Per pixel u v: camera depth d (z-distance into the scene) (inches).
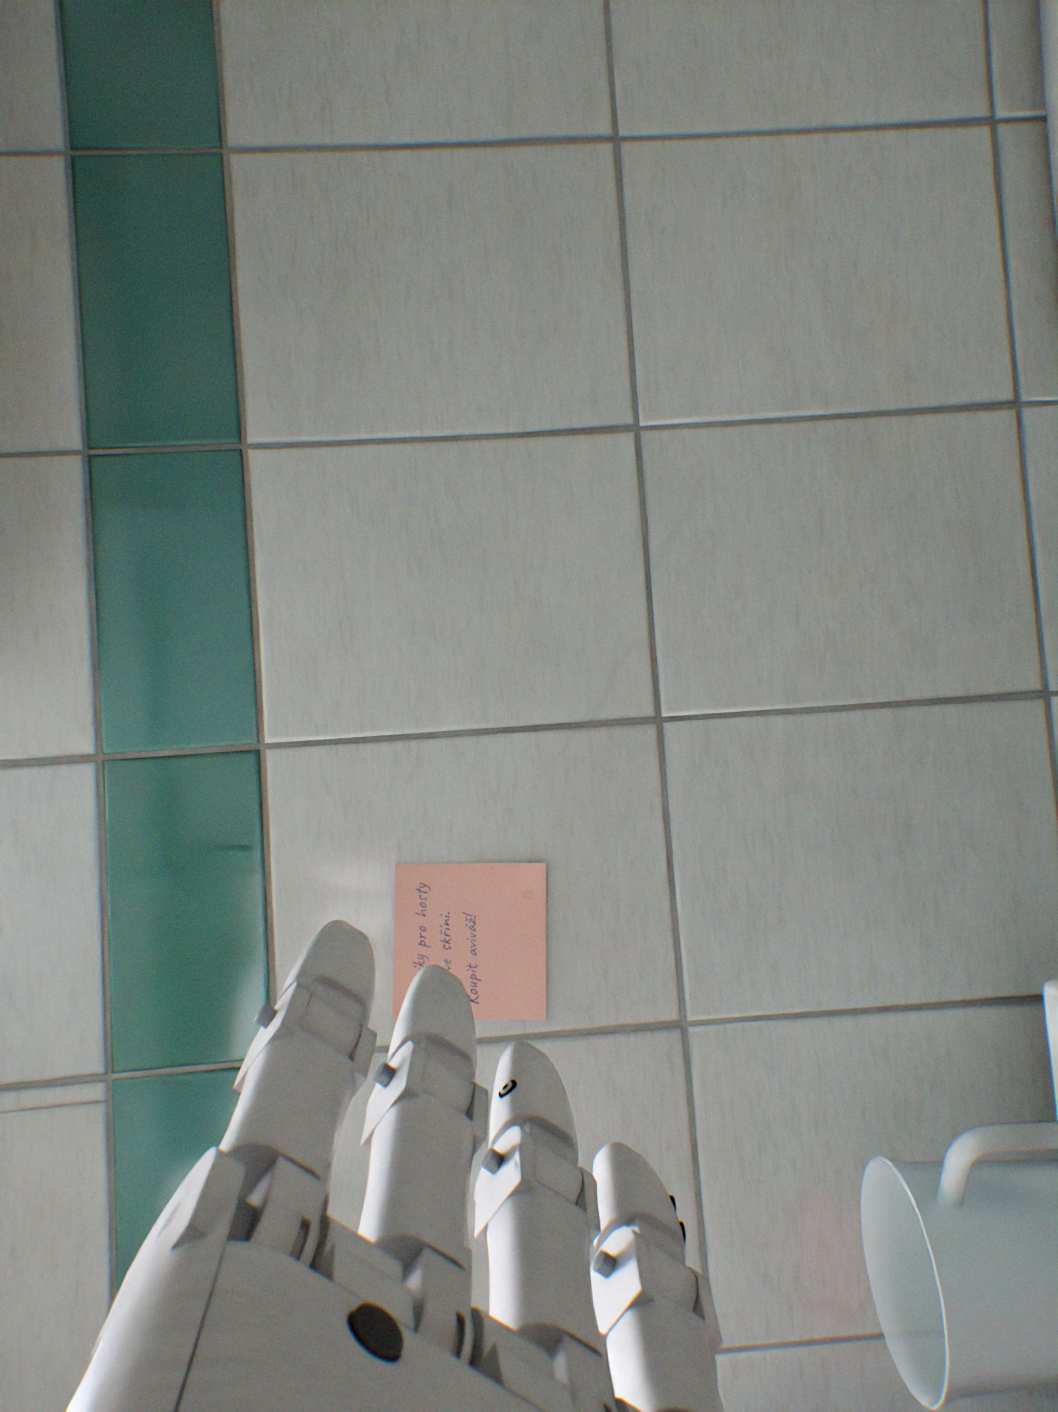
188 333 22.96
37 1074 21.68
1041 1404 22.26
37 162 23.06
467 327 23.30
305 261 23.23
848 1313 22.18
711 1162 22.26
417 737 22.66
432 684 22.68
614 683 22.89
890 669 23.23
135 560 22.54
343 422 23.01
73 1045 21.76
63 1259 21.46
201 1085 21.83
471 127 23.63
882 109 24.17
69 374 22.76
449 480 23.03
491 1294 5.81
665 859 22.67
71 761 22.25
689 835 22.74
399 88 23.61
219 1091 21.84
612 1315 6.20
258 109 23.40
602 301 23.50
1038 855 23.10
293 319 23.12
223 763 22.32
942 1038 22.70
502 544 22.99
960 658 23.33
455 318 23.30
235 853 22.20
